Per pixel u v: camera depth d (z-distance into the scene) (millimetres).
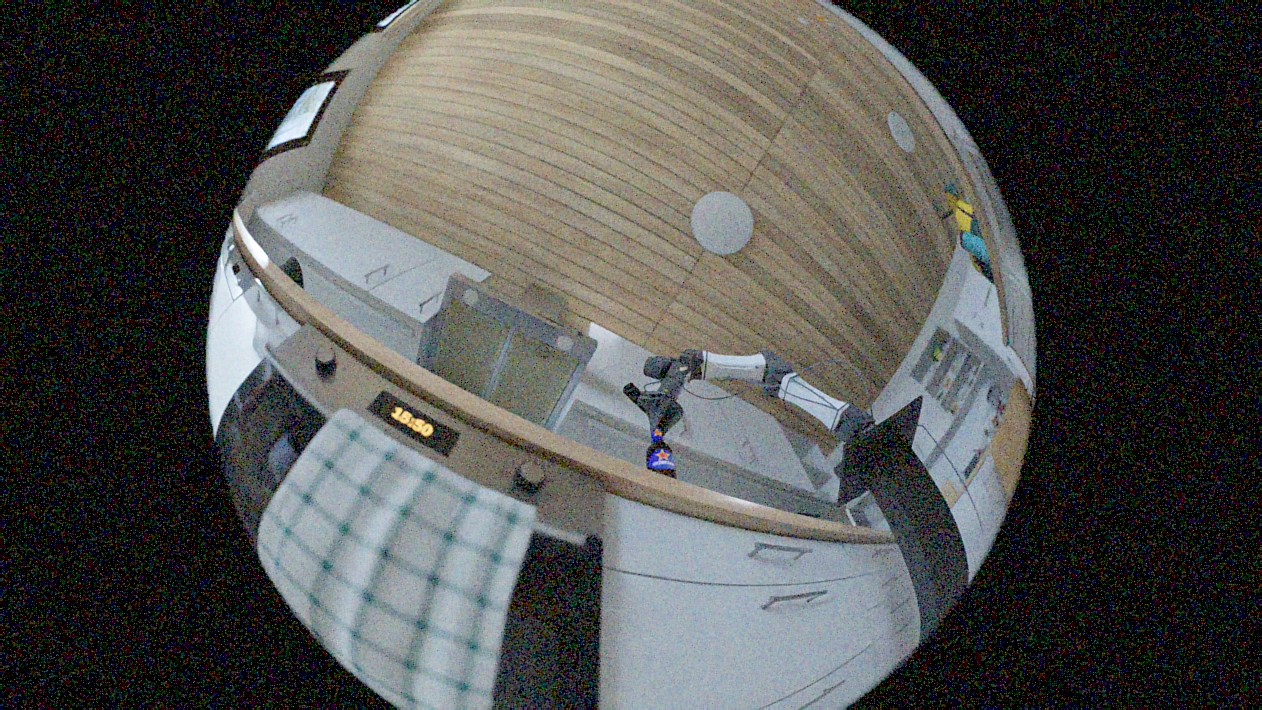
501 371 1194
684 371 839
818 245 1860
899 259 1840
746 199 1749
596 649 239
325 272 850
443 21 850
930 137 1119
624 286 2026
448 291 1038
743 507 567
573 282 2011
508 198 1743
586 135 1574
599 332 1691
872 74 979
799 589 463
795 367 2307
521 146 1588
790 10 784
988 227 235
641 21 1120
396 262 1173
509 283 2002
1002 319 365
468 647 143
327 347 325
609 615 309
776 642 327
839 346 2222
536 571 300
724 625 346
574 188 1734
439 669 107
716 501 546
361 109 1176
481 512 267
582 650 232
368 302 928
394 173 1561
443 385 440
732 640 321
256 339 238
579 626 260
